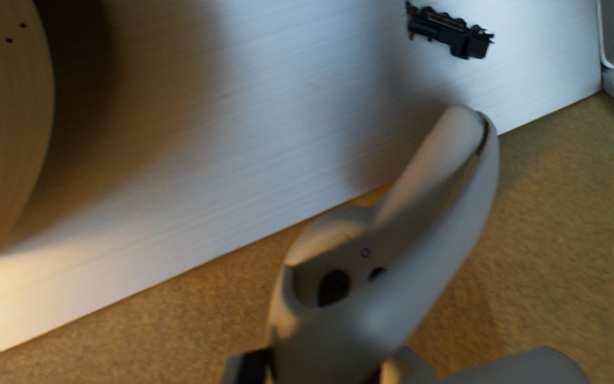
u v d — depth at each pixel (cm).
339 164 28.4
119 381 20.9
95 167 23.1
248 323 22.3
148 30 22.3
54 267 23.6
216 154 25.3
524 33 31.1
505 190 27.4
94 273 24.5
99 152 23.0
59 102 21.7
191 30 23.1
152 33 22.4
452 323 19.9
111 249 24.5
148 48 22.5
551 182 27.1
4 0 17.4
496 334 19.0
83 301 24.7
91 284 24.6
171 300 24.9
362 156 28.9
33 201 22.4
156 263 25.6
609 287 19.9
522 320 19.3
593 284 20.2
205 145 24.9
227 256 27.3
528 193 26.7
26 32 18.1
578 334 18.2
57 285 23.9
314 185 28.1
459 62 29.7
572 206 24.9
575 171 27.6
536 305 19.8
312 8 25.1
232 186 26.1
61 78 21.5
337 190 28.8
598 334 18.1
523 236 23.7
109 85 22.3
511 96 32.2
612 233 22.6
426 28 26.7
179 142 24.3
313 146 27.4
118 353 22.4
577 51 33.4
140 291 26.1
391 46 27.6
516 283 21.1
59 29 20.9
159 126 23.7
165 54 22.9
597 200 24.9
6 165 17.2
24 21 18.1
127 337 23.2
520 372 12.7
